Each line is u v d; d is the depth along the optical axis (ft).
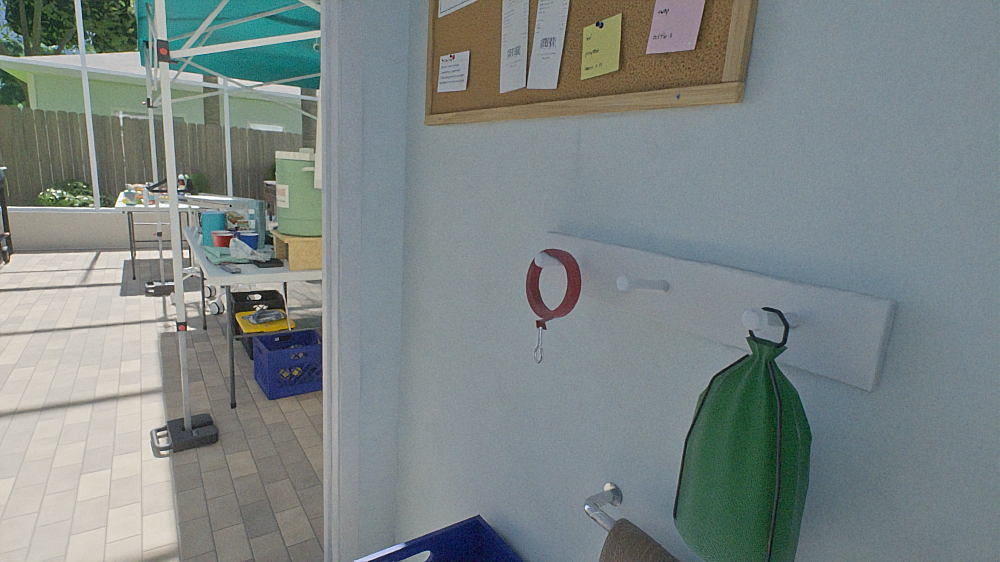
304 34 7.477
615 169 2.511
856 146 1.661
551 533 3.120
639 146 2.381
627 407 2.547
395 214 4.549
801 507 1.684
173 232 7.040
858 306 1.629
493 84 3.262
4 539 5.546
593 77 2.549
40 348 10.706
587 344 2.753
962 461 1.493
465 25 3.488
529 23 2.929
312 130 30.433
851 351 1.653
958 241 1.468
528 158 3.067
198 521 6.010
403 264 4.668
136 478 6.714
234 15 12.621
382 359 4.778
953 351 1.493
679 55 2.141
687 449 1.937
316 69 16.753
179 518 6.038
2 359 10.051
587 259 2.618
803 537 1.881
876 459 1.672
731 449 1.745
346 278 4.384
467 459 3.921
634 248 2.397
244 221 11.007
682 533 1.941
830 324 1.699
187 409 7.614
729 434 1.753
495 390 3.533
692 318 2.132
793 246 1.843
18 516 5.898
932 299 1.526
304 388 9.402
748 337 1.780
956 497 1.509
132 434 7.735
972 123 1.427
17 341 10.995
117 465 6.961
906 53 1.539
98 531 5.751
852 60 1.655
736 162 1.999
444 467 4.252
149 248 22.125
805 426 1.649
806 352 1.768
